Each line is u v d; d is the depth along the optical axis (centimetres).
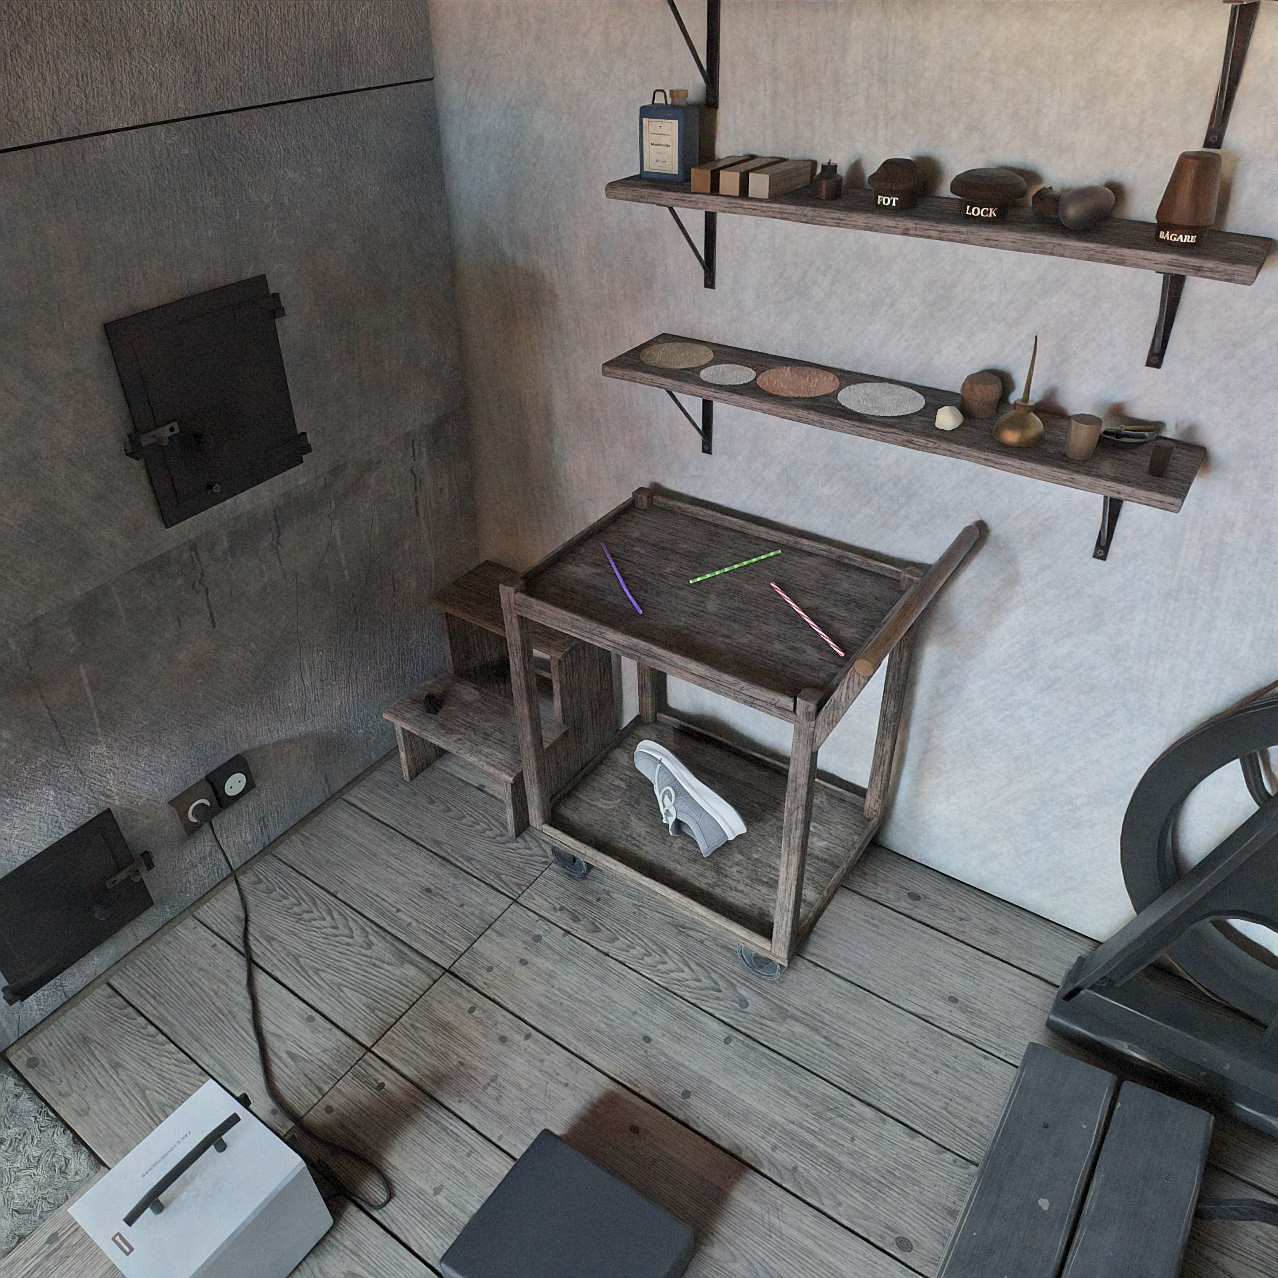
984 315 145.7
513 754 211.8
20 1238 150.4
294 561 196.7
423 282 198.5
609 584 172.6
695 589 170.6
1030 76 126.4
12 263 132.5
